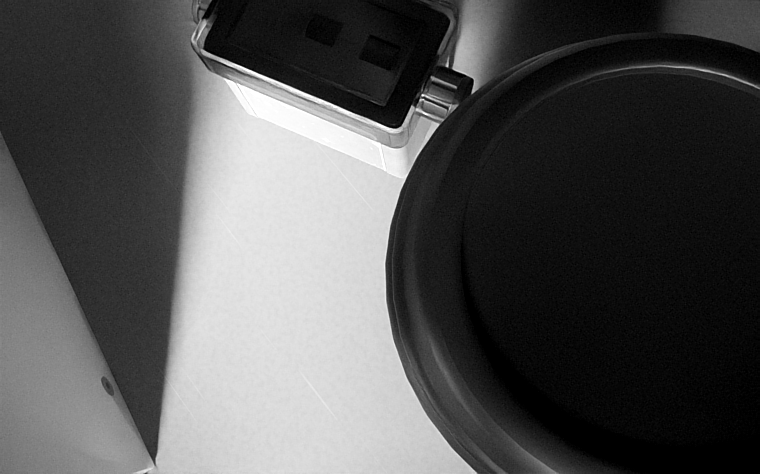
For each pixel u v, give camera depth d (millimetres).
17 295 169
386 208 200
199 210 204
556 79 92
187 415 192
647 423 83
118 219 205
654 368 84
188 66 214
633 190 90
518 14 210
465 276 89
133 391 194
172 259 201
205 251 201
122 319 199
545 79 92
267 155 206
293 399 191
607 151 91
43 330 172
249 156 206
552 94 92
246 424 190
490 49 208
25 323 165
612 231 89
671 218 89
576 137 92
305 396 191
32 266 185
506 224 91
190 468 189
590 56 93
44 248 198
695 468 81
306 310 196
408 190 99
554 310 87
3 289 164
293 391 191
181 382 194
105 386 187
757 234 87
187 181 206
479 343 85
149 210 205
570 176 91
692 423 82
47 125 213
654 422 83
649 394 84
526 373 86
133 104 212
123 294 200
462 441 92
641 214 89
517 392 85
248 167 205
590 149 92
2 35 220
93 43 217
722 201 89
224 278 199
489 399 84
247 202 203
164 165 207
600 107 93
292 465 187
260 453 188
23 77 217
